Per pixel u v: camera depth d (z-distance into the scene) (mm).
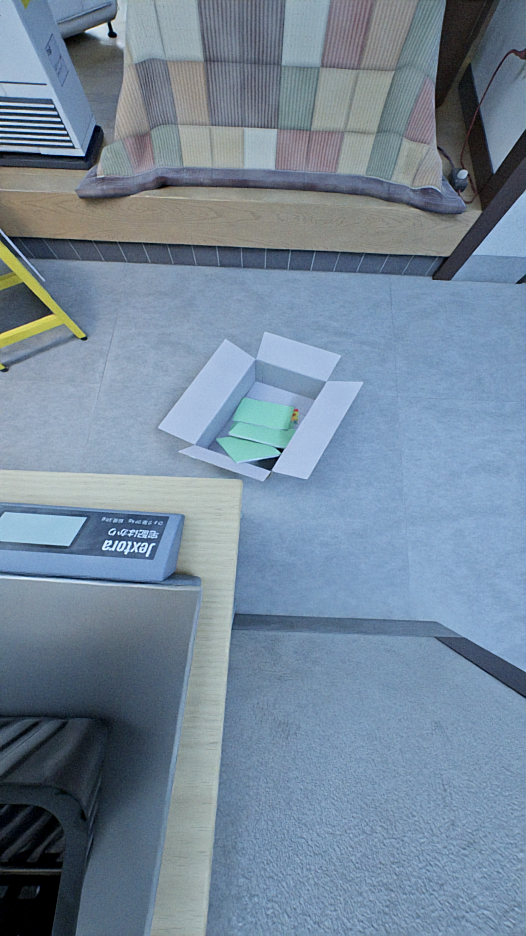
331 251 1113
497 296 1189
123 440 997
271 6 680
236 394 934
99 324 1120
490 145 928
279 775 327
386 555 911
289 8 681
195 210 971
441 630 788
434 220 972
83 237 1083
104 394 1041
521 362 1107
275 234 1042
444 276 1186
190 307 1148
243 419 963
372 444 1009
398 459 996
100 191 913
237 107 840
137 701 157
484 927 210
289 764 342
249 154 929
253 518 934
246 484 963
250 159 936
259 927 205
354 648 661
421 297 1181
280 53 745
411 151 872
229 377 869
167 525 198
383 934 204
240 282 1185
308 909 216
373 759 354
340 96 813
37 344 1091
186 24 707
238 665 565
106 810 145
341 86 795
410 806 297
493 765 352
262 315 1144
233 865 241
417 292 1188
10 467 965
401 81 773
